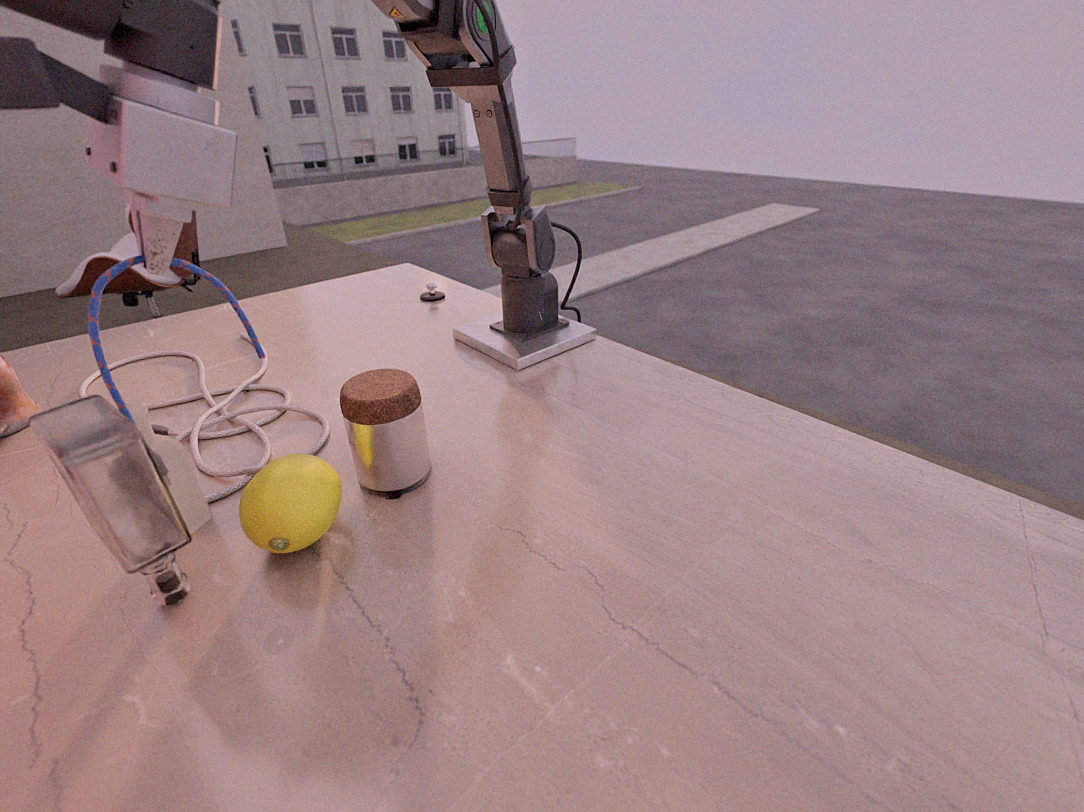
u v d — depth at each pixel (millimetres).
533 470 537
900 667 349
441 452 566
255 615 391
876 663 352
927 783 290
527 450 568
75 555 445
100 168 340
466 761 303
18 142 3326
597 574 420
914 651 359
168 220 359
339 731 318
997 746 306
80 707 333
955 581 409
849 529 459
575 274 832
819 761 301
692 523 468
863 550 438
